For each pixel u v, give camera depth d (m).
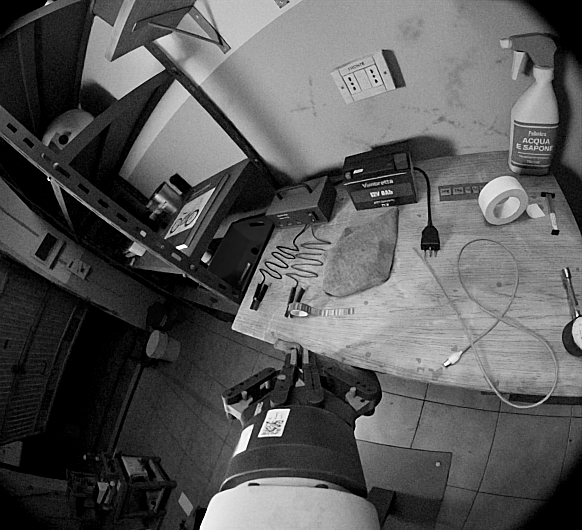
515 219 0.259
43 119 0.462
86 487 1.098
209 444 1.149
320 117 0.480
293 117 0.505
